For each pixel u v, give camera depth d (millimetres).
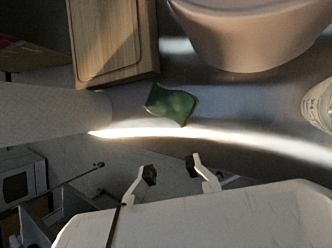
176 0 108
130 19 276
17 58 1785
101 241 90
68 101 286
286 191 72
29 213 1012
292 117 199
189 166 122
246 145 232
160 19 288
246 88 224
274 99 207
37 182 2703
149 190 1522
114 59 309
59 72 2249
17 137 226
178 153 298
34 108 233
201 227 74
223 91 241
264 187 78
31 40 1141
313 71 184
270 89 209
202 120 265
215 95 249
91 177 2077
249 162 232
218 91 245
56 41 1300
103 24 316
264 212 69
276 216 66
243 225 68
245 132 231
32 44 1239
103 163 1859
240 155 238
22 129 224
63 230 110
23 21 1086
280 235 60
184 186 1299
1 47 1381
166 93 270
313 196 66
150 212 93
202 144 269
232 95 235
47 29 1228
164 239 77
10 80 3456
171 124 299
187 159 129
